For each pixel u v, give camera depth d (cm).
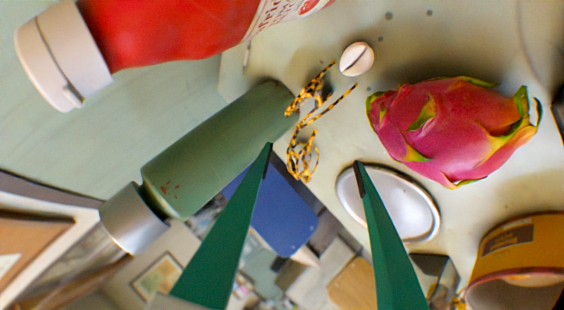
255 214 70.6
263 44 25.6
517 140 6.9
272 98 25.9
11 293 27.3
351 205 32.4
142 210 18.1
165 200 18.7
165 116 39.4
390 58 15.5
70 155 24.5
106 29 5.5
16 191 17.6
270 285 213.2
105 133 28.3
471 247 17.7
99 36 5.4
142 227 17.9
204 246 7.5
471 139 8.0
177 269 194.8
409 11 11.9
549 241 6.5
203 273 6.5
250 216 9.0
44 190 22.9
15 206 19.0
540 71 6.2
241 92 37.0
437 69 12.9
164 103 35.6
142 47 6.7
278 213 72.2
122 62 6.8
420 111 10.4
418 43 12.9
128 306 164.1
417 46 13.1
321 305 181.1
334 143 27.6
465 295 13.7
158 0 5.7
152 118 36.2
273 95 26.1
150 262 190.6
